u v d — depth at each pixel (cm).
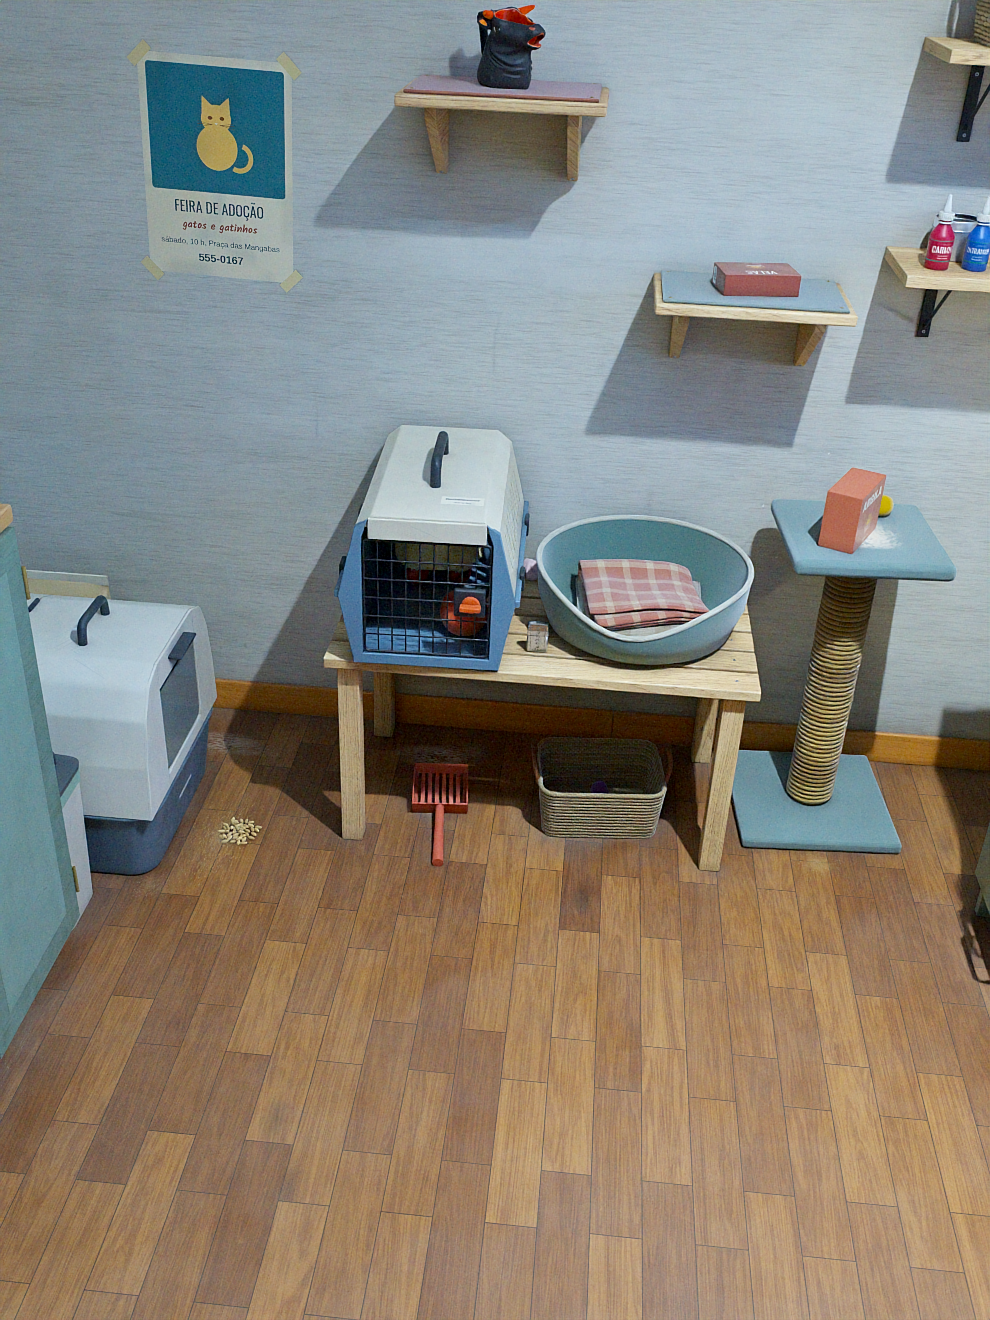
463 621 212.0
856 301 222.6
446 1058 195.9
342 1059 195.0
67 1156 178.4
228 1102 187.3
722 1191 177.4
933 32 200.9
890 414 232.1
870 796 253.8
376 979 209.6
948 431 232.7
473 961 213.9
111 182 224.1
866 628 232.0
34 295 235.7
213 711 275.8
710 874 235.3
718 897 229.9
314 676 271.9
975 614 250.5
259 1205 172.9
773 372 230.2
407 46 208.8
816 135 209.9
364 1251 167.6
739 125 210.2
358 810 236.5
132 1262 165.1
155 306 234.6
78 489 254.8
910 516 230.6
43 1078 189.9
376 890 228.3
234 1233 169.2
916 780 263.2
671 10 202.7
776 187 214.5
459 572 235.7
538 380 234.9
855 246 218.0
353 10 206.9
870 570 213.6
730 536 247.0
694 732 264.0
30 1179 175.1
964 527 241.7
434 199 220.5
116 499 255.2
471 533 203.7
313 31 209.0
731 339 227.9
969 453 234.4
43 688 213.4
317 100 214.2
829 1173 180.5
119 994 204.7
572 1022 203.1
